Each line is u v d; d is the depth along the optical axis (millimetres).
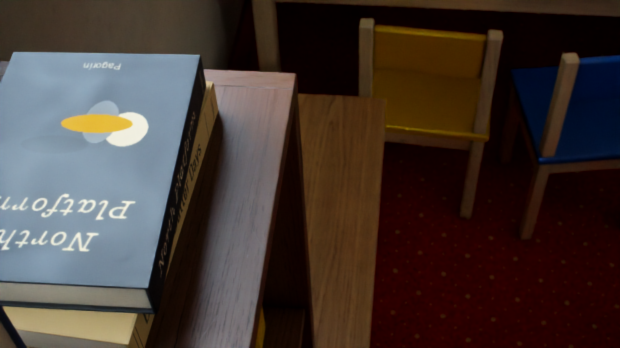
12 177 544
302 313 921
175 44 1572
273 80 676
